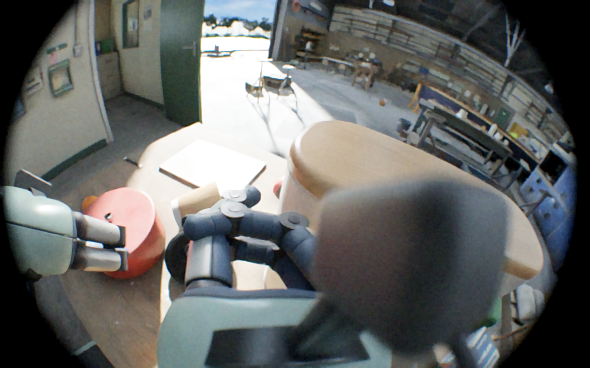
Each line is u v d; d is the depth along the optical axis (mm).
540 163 2181
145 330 230
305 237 98
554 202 1551
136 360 179
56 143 1107
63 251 60
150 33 1806
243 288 344
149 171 539
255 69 5716
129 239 281
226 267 85
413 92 10013
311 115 3038
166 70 1823
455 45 7150
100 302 233
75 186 1196
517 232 119
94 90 1282
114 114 2326
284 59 8163
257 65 6467
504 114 7397
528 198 2395
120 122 2146
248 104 3031
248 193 151
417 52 8122
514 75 2479
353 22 9582
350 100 4311
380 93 6166
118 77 2729
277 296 59
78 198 393
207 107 2755
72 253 68
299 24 7779
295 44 8333
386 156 174
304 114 3022
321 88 4747
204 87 3585
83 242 123
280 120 2695
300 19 7586
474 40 5816
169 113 2240
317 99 3835
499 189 2094
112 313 228
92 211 296
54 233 56
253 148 717
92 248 91
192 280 75
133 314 245
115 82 2729
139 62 2254
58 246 57
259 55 9696
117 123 2117
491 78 6976
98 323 199
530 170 2797
